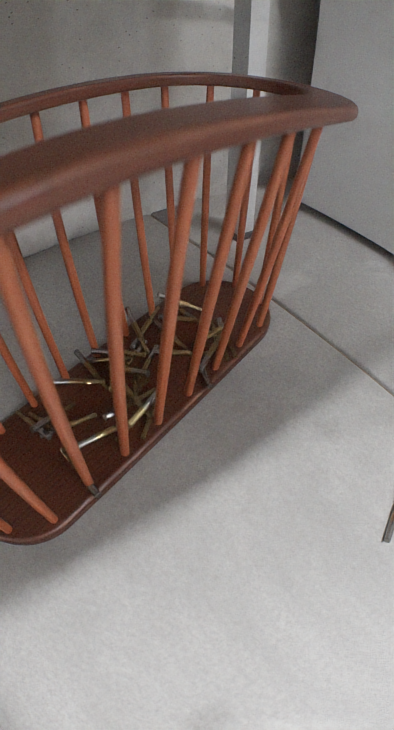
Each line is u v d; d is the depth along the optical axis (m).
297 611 0.229
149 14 0.366
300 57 0.556
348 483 0.302
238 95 0.400
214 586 0.242
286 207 0.271
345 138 0.503
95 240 0.547
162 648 0.208
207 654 0.207
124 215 0.585
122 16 0.349
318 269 0.519
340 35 0.396
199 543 0.265
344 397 0.366
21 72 0.332
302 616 0.226
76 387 0.344
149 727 0.165
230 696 0.185
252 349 0.404
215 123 0.115
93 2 0.311
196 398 0.346
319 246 0.566
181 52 0.439
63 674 0.185
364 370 0.397
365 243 0.589
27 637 0.200
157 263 0.507
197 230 0.576
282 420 0.345
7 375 0.363
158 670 0.196
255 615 0.228
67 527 0.261
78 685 0.181
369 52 0.382
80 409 0.328
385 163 0.473
